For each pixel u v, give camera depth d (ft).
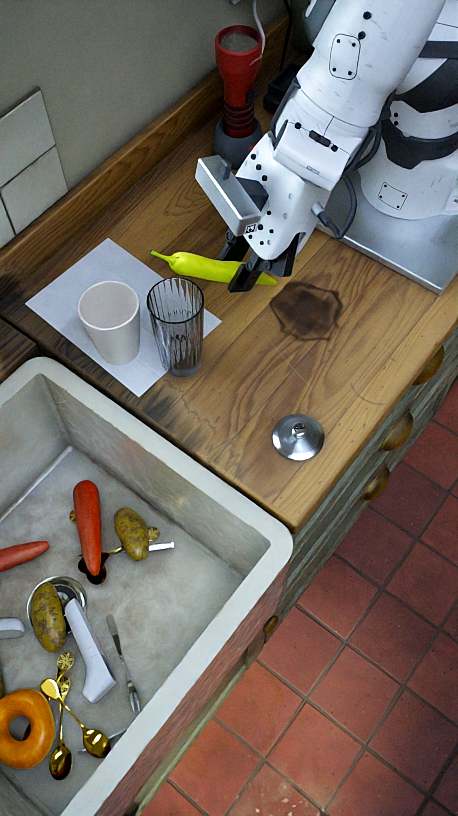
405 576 5.893
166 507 3.701
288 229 2.465
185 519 3.631
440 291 3.524
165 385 3.328
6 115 3.004
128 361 3.365
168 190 3.902
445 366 5.034
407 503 6.193
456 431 6.509
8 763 3.191
